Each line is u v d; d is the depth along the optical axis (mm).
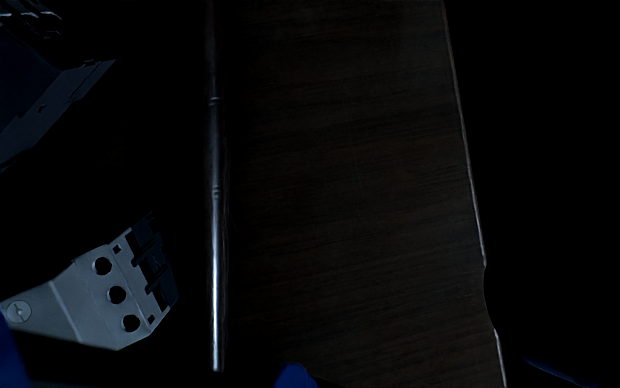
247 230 306
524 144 1241
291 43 307
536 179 1246
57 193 293
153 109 299
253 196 306
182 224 302
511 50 1234
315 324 311
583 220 60
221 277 283
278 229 308
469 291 322
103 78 295
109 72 296
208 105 280
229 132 291
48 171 293
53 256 272
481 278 322
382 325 316
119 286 251
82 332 237
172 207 301
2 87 248
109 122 296
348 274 313
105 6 295
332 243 312
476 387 323
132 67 297
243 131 305
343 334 313
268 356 308
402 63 315
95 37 295
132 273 257
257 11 305
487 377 324
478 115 1227
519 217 65
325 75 310
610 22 951
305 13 308
